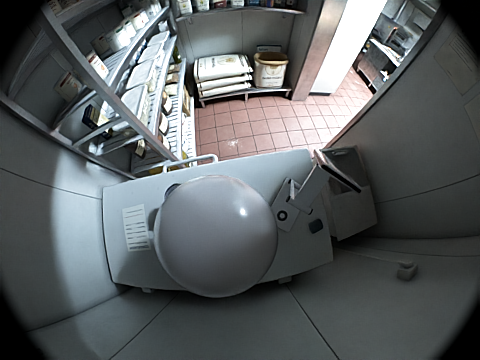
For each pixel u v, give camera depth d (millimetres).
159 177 617
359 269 482
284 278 528
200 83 1360
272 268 519
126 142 592
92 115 448
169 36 853
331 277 527
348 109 1751
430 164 323
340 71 1312
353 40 830
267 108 1721
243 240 231
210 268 214
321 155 304
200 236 225
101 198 615
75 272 299
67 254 295
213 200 251
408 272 228
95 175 587
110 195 597
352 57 1061
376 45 1207
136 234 551
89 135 398
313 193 383
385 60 1222
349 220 720
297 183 554
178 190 283
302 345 204
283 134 1624
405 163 488
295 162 626
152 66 602
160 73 722
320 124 1665
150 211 579
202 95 1525
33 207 174
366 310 228
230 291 227
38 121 173
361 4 382
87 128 518
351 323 211
